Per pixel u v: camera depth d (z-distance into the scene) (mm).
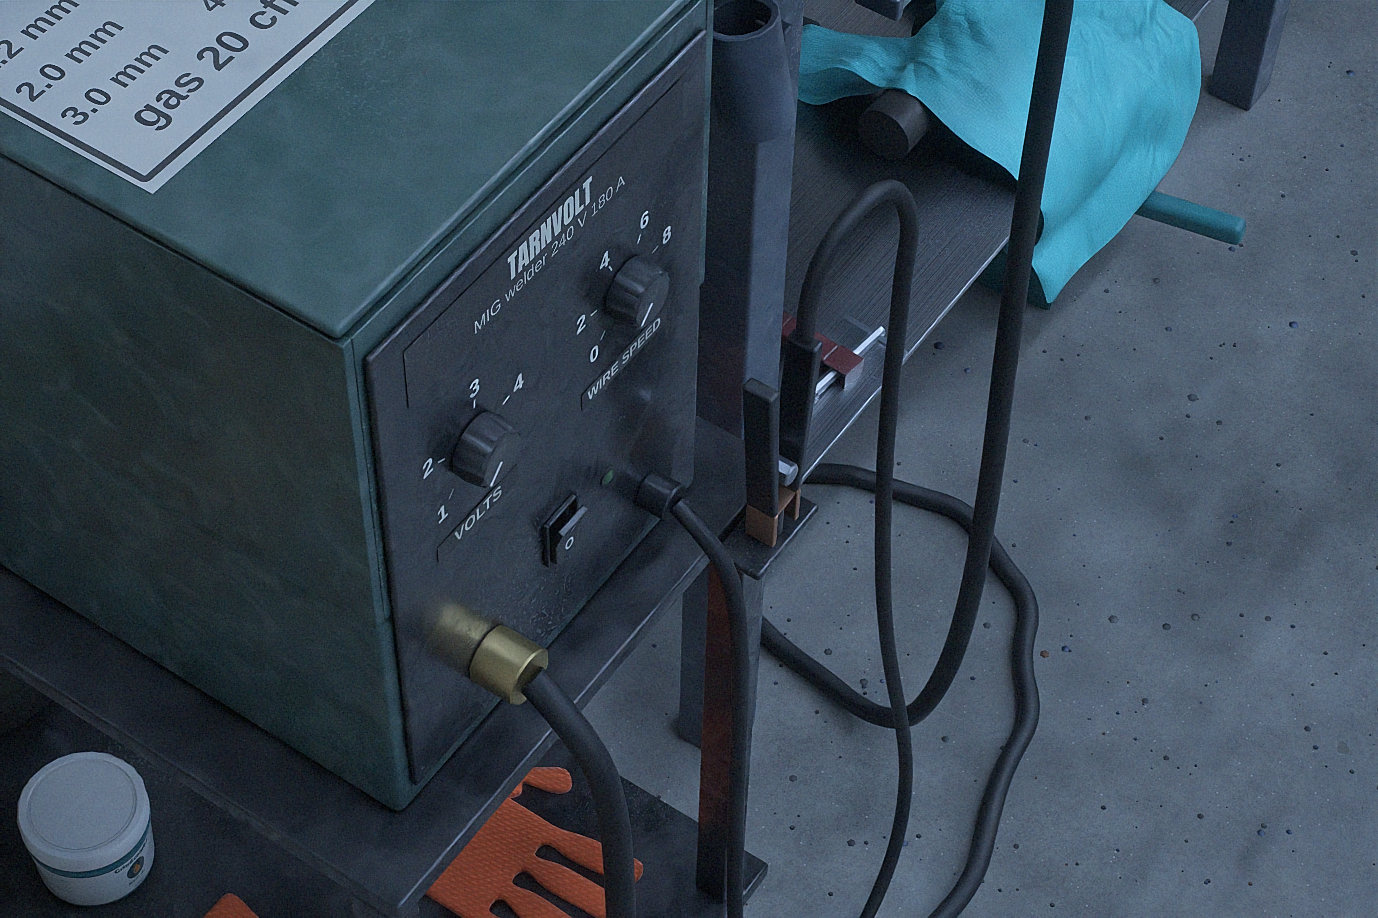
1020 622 2132
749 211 1593
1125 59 2238
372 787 1318
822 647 2128
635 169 1196
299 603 1229
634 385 1311
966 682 2110
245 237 1078
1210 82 2528
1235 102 2523
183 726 1357
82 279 1144
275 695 1314
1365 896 1996
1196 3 2308
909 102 2128
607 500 1351
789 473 1399
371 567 1165
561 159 1139
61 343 1196
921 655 2125
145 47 1146
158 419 1189
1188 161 2479
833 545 2192
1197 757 2070
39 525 1347
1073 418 2282
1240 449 2264
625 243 1225
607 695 2095
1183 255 2404
